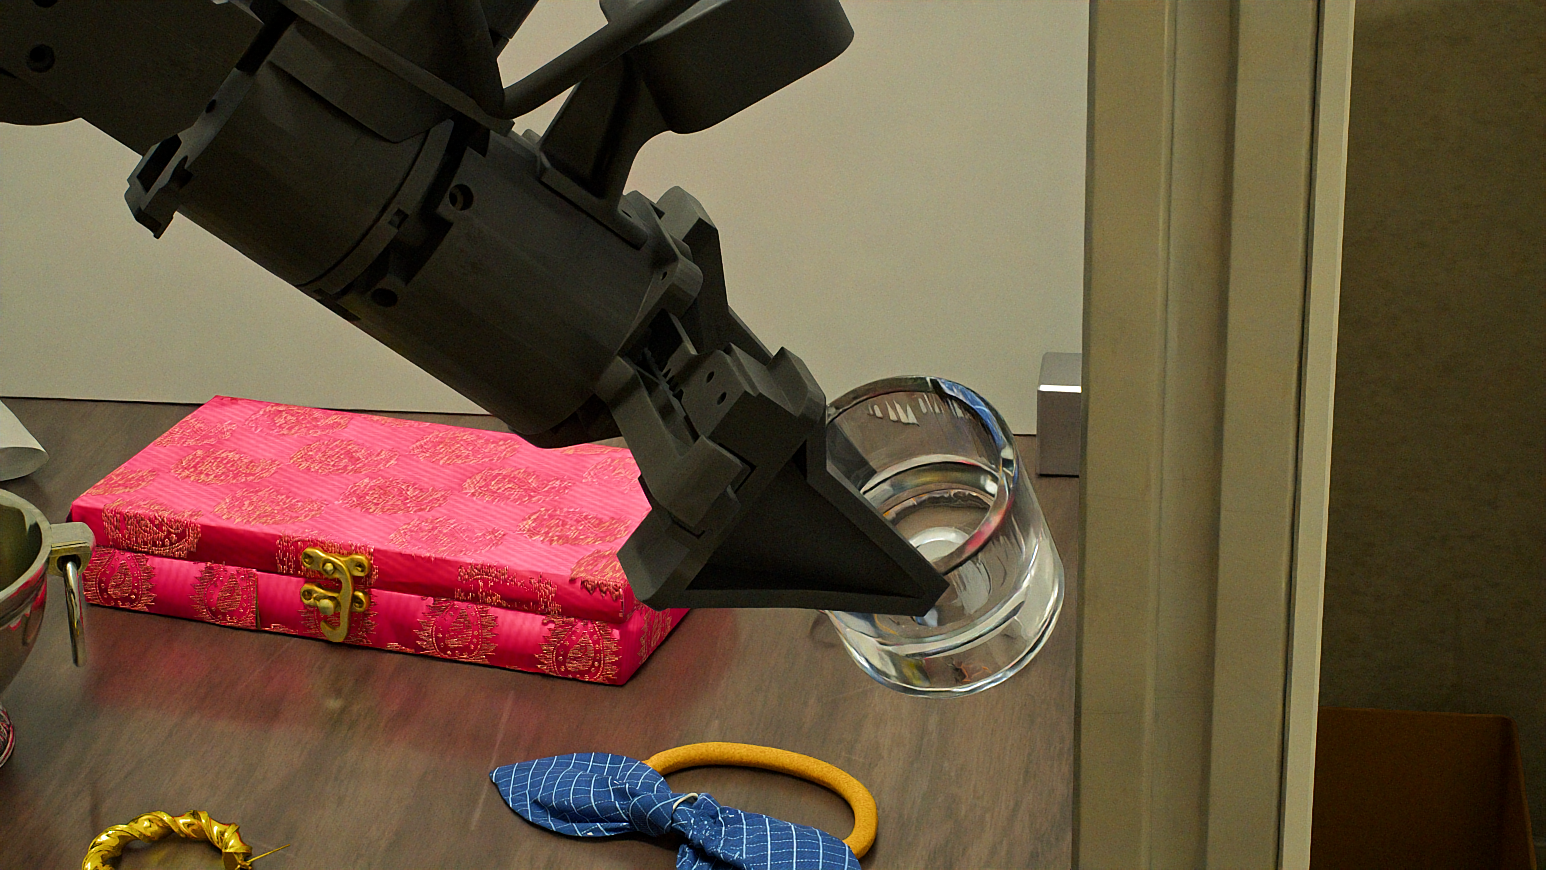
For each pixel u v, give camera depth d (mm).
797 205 1247
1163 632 642
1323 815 2188
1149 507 622
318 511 1125
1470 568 2163
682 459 707
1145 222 601
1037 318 1252
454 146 750
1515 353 2102
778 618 1131
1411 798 2174
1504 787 2157
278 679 1096
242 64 724
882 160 1236
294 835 1001
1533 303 2088
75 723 1070
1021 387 1264
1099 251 604
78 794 1027
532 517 1118
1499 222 2070
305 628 1121
